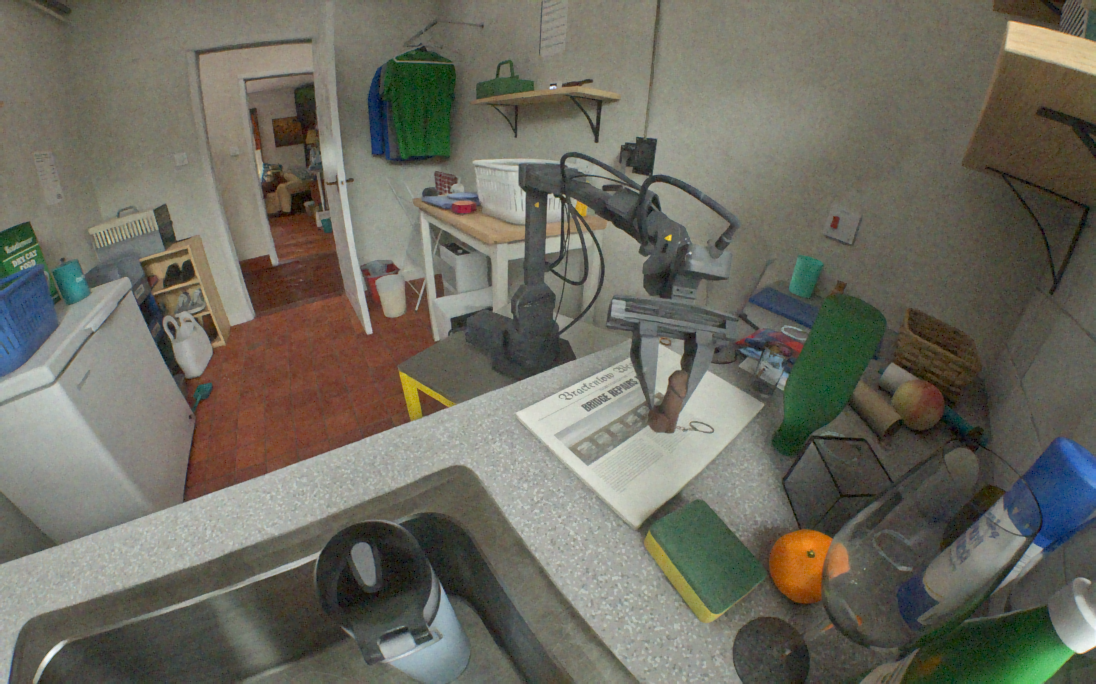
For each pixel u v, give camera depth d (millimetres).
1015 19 273
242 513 287
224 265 2119
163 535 241
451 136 2487
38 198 805
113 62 1043
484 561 290
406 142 2155
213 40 1381
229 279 2183
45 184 846
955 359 464
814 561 239
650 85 1092
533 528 319
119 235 1363
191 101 1496
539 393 487
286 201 5443
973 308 560
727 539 277
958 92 442
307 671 286
